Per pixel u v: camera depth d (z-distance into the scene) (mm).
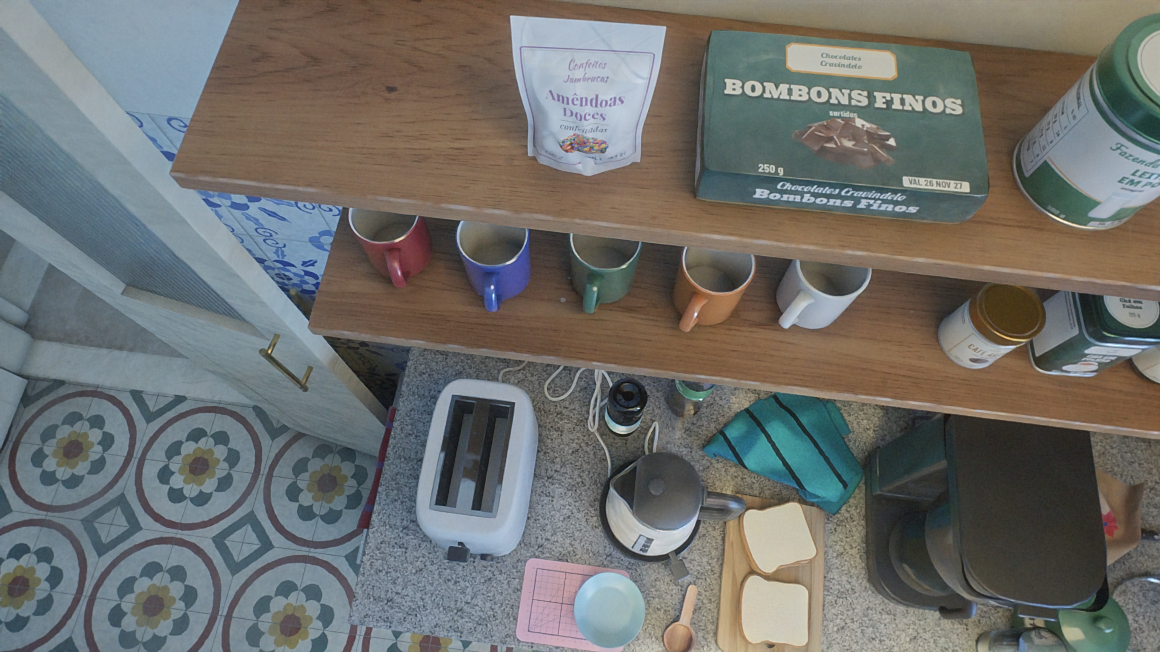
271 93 591
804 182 516
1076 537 947
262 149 570
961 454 988
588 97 483
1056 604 916
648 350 849
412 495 1294
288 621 2044
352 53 607
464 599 1229
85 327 2380
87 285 1268
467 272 831
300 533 2135
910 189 511
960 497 966
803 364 843
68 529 2136
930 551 1042
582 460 1320
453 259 893
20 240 1122
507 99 590
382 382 1852
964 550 941
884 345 853
